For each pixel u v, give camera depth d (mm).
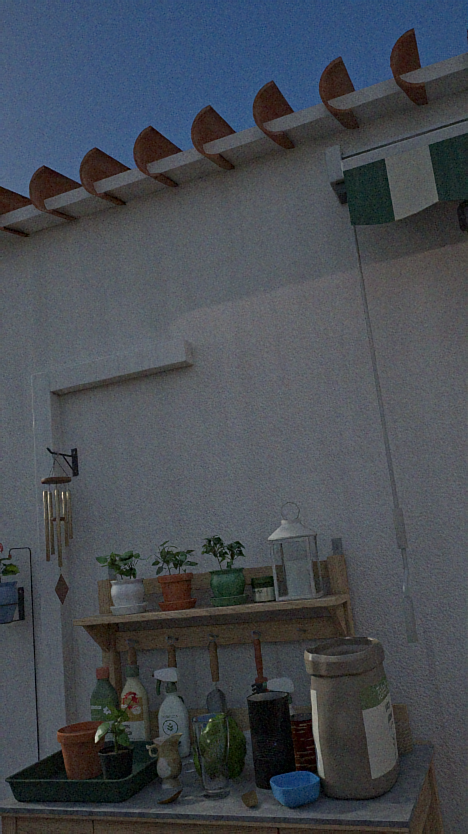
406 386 1976
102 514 2298
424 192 1802
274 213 2228
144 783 1646
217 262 2281
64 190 2582
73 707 2206
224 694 1947
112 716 1681
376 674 1521
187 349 2226
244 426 2150
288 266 2179
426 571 1875
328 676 1472
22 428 2483
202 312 2273
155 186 2386
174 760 1635
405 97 2055
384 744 1458
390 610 1895
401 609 1885
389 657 1877
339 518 1990
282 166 2244
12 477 2466
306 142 2224
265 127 2177
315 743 1489
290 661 1979
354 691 1456
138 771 1602
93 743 1768
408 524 1913
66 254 2533
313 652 1630
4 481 2477
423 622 1858
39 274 2567
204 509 2158
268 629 1973
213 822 1423
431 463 1915
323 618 1918
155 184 2374
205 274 2292
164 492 2221
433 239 2014
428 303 1989
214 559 2118
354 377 2039
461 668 1804
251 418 2145
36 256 2586
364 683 1468
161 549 2193
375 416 1997
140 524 2237
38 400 2401
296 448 2074
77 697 2225
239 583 1911
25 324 2555
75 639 2262
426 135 1828
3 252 2654
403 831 1283
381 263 2063
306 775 1494
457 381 1923
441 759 1788
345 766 1425
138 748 1875
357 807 1376
